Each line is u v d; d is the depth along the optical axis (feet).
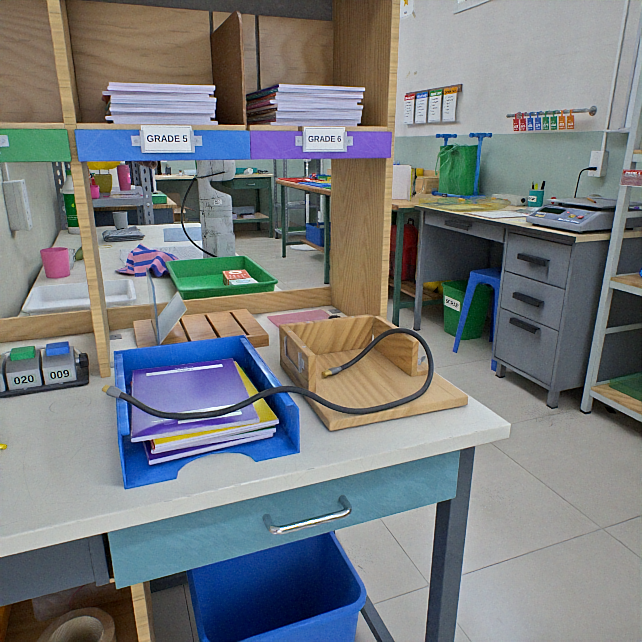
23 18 2.809
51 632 2.462
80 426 2.276
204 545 2.027
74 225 7.096
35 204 5.814
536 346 7.530
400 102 13.837
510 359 8.076
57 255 4.729
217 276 4.802
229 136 2.578
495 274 8.818
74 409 2.422
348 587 3.302
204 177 4.738
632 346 7.648
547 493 5.689
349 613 2.987
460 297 9.856
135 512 1.770
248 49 3.249
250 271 4.731
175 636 4.044
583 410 7.368
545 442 6.661
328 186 13.561
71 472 1.957
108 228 7.648
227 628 3.620
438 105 12.145
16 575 1.866
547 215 7.192
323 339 2.879
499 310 8.185
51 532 1.685
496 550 4.893
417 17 12.685
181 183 21.499
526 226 7.322
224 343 2.764
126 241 6.620
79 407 2.441
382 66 2.871
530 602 4.338
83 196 2.463
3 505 1.779
